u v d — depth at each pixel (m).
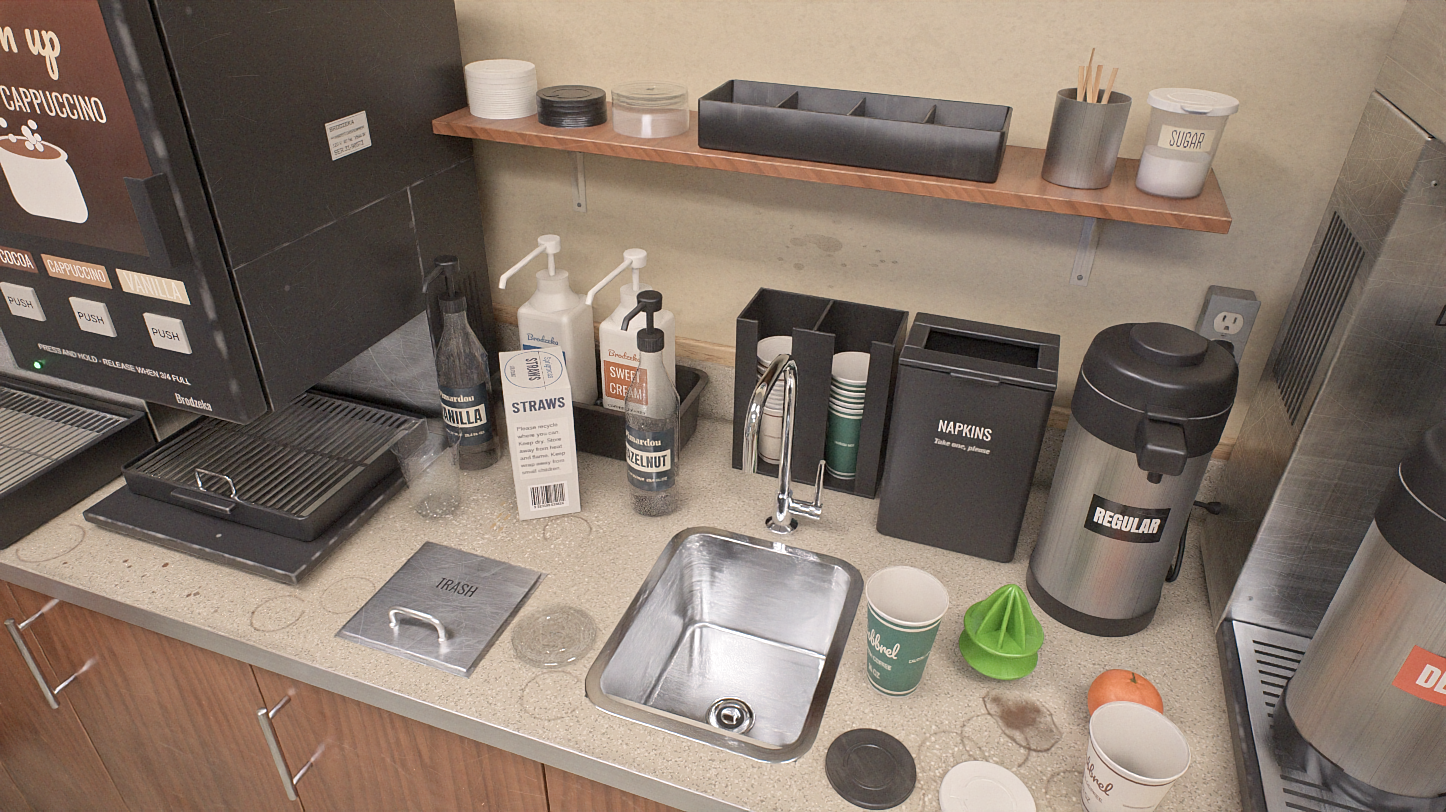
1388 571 0.790
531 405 1.183
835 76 1.202
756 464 1.018
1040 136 1.153
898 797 0.906
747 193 1.327
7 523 1.195
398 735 1.076
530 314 1.350
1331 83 1.022
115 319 0.993
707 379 1.429
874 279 1.327
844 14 1.160
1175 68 1.066
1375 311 0.862
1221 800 0.918
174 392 1.023
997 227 1.229
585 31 1.288
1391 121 0.868
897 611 1.039
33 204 0.943
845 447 1.331
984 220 1.230
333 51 1.024
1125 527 1.024
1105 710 0.887
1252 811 0.867
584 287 1.509
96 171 0.887
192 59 0.858
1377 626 0.805
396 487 1.296
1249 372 1.212
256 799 1.303
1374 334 0.872
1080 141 0.991
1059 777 0.937
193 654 1.148
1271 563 1.027
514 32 1.325
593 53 1.300
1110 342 1.000
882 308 1.297
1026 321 1.281
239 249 0.953
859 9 1.151
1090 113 0.974
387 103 1.124
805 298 1.330
